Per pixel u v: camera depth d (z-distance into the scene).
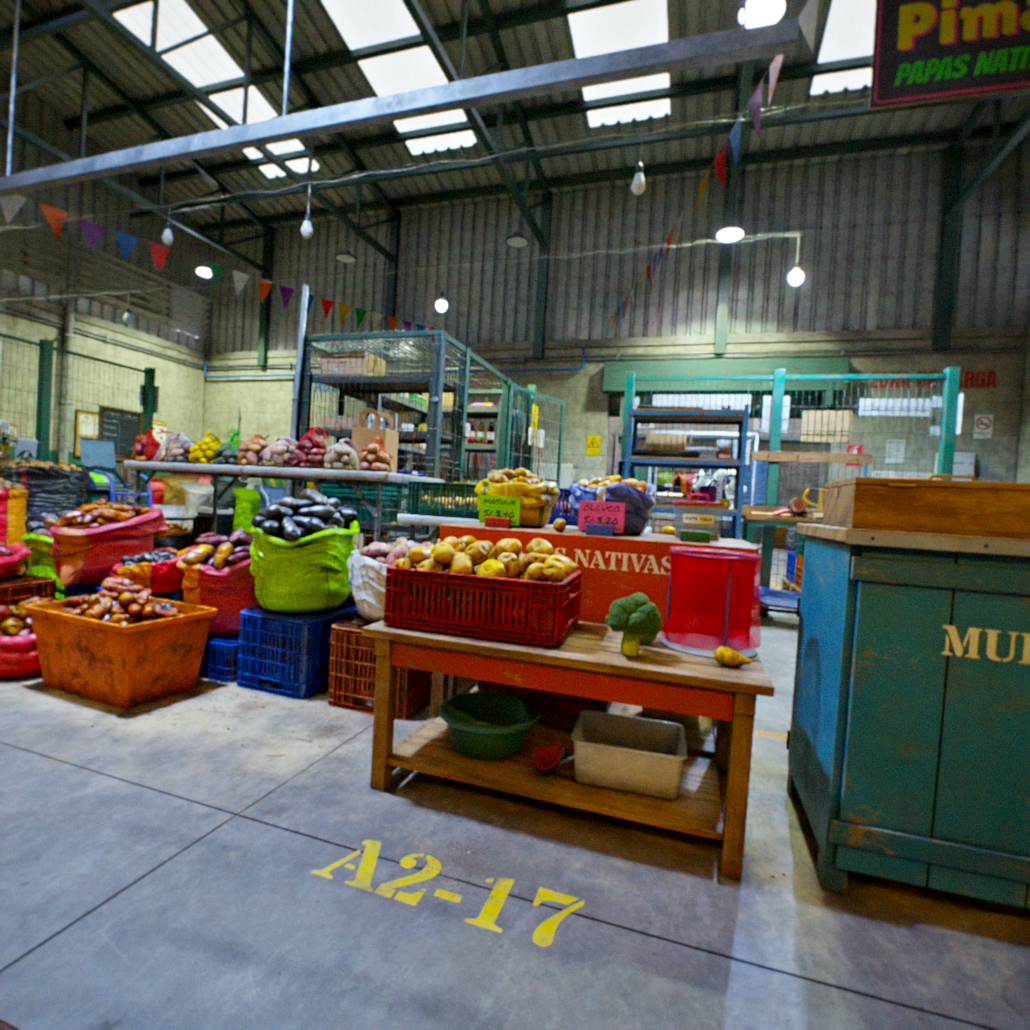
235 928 1.030
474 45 6.266
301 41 6.437
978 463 6.728
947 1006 0.942
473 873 1.227
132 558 2.594
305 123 2.528
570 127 7.261
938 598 1.143
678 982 0.968
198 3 6.130
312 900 1.115
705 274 7.828
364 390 4.539
